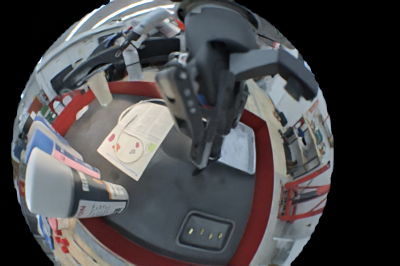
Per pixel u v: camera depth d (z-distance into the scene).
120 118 0.290
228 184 0.203
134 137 0.259
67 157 0.112
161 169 0.221
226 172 0.215
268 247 0.478
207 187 0.202
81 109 0.336
